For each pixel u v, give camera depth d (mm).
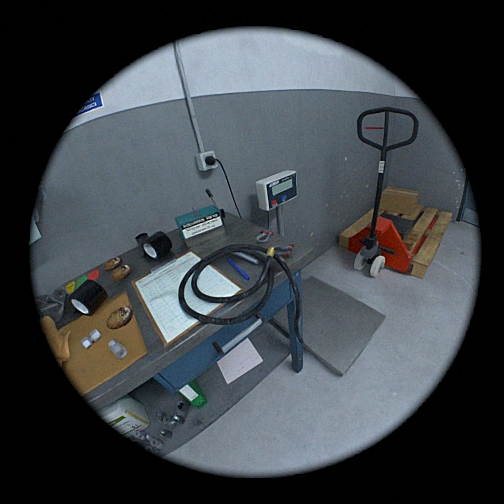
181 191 878
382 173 1128
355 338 1094
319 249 1862
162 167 790
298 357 969
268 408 954
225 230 816
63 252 659
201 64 713
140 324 468
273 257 569
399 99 1827
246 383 902
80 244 692
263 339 1084
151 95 658
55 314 517
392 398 865
